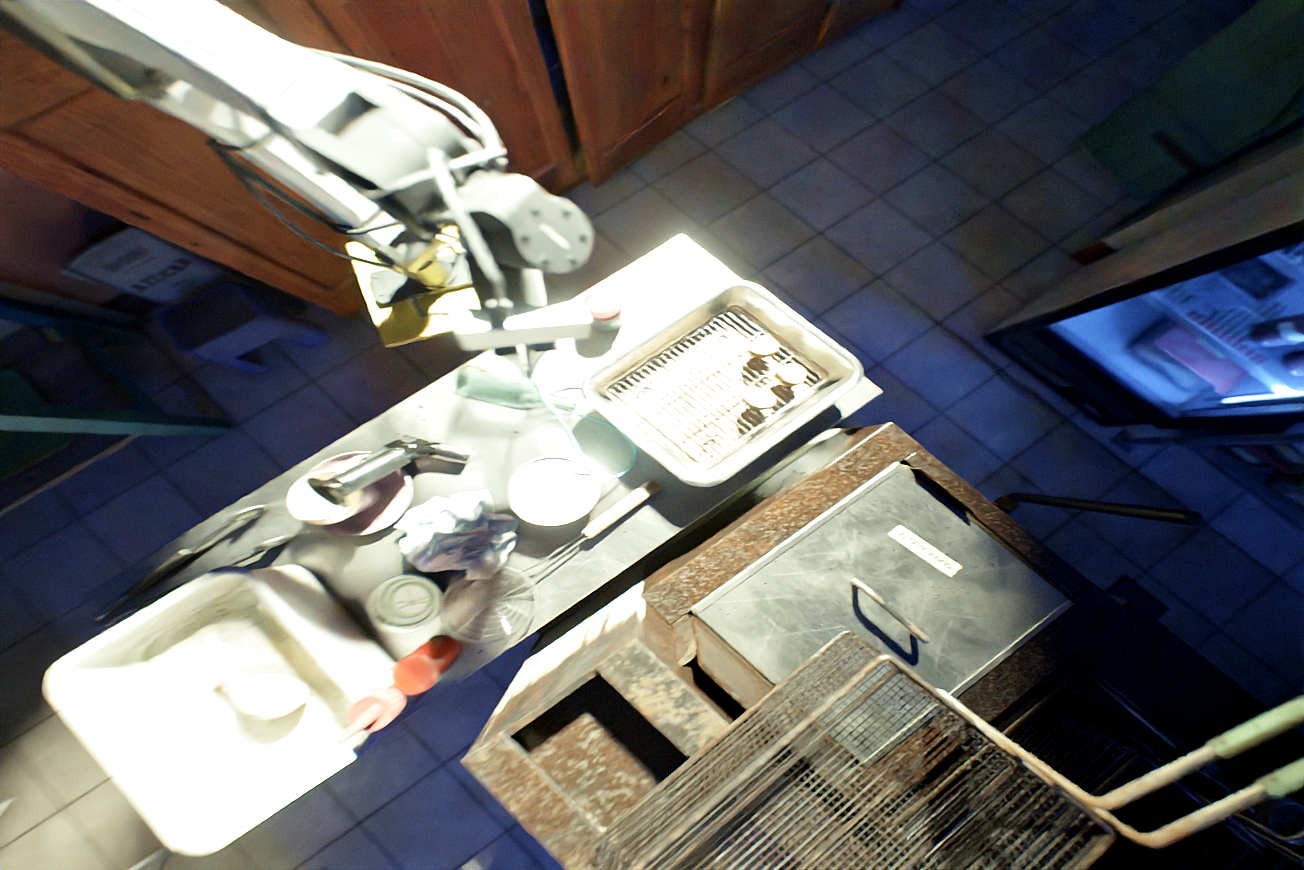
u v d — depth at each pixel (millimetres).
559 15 945
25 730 1339
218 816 465
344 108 248
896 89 1763
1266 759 575
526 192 248
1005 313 1600
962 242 1648
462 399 619
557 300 1595
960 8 1834
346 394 1528
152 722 488
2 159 702
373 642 558
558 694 427
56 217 1187
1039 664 546
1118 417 1403
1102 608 558
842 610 552
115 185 816
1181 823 256
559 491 551
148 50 236
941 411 1534
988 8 1835
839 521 571
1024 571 562
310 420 1512
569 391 623
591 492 551
